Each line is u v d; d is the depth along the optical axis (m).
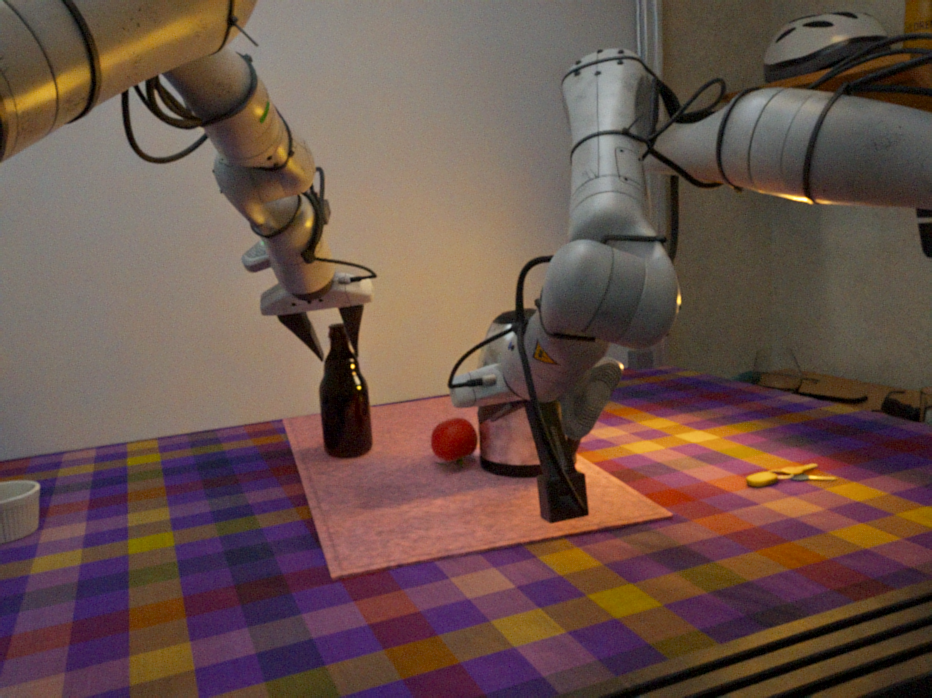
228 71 0.702
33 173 1.267
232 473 1.149
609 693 0.504
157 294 1.356
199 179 1.360
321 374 1.480
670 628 0.654
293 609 0.727
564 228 1.638
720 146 0.730
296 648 0.659
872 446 1.093
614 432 1.237
